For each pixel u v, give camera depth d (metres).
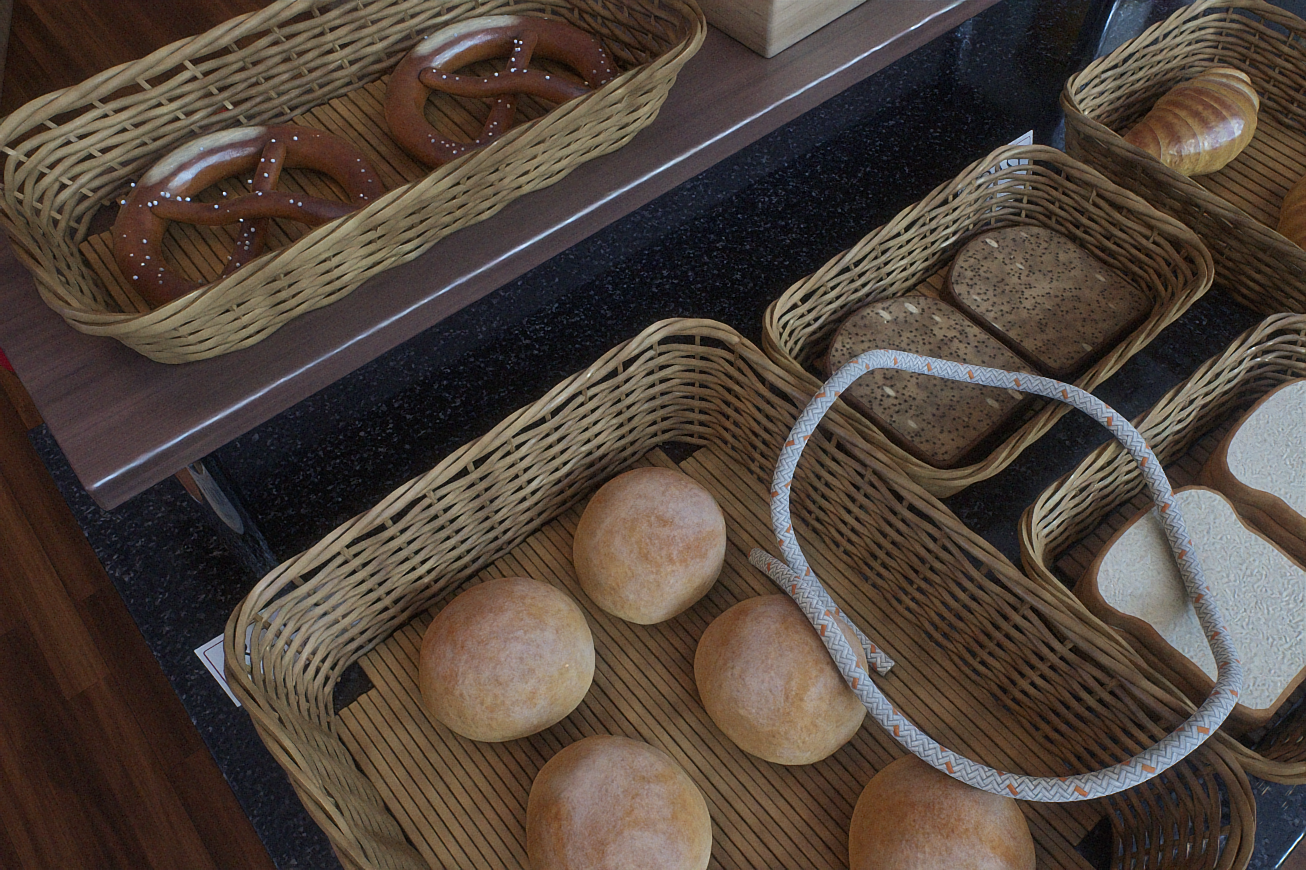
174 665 0.528
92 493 0.417
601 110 0.489
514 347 0.650
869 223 0.714
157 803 1.363
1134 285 0.660
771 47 0.570
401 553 0.508
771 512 0.524
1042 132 0.769
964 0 0.612
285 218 0.469
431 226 0.475
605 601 0.518
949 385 0.590
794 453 0.510
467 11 0.603
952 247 0.700
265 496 0.586
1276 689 0.476
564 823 0.433
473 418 0.618
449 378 0.635
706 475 0.590
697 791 0.463
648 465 0.594
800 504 0.565
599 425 0.558
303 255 0.420
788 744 0.469
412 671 0.522
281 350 0.455
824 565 0.556
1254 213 0.712
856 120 0.778
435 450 0.604
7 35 2.341
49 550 1.582
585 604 0.542
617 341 0.652
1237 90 0.709
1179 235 0.627
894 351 0.545
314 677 0.524
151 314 0.395
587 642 0.502
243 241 0.465
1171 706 0.430
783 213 0.719
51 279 0.406
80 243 0.489
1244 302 0.665
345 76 0.550
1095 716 0.512
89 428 0.430
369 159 0.520
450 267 0.484
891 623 0.536
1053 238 0.672
